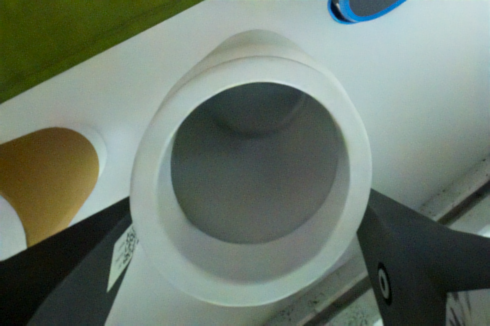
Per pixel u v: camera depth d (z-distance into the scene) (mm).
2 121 162
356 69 198
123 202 85
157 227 73
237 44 102
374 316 152
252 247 87
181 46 180
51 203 113
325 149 122
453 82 209
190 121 133
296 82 81
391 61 202
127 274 168
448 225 183
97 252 64
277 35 154
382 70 201
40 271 55
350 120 83
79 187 133
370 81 199
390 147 199
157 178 74
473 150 209
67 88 168
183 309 172
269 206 113
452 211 186
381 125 198
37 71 165
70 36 169
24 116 164
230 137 167
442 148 205
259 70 79
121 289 167
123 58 174
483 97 213
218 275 76
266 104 179
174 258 73
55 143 135
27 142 129
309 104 167
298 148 145
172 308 171
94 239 66
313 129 145
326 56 195
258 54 91
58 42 168
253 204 115
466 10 214
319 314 169
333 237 80
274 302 181
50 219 111
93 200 167
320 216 89
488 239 67
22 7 166
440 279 55
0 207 96
